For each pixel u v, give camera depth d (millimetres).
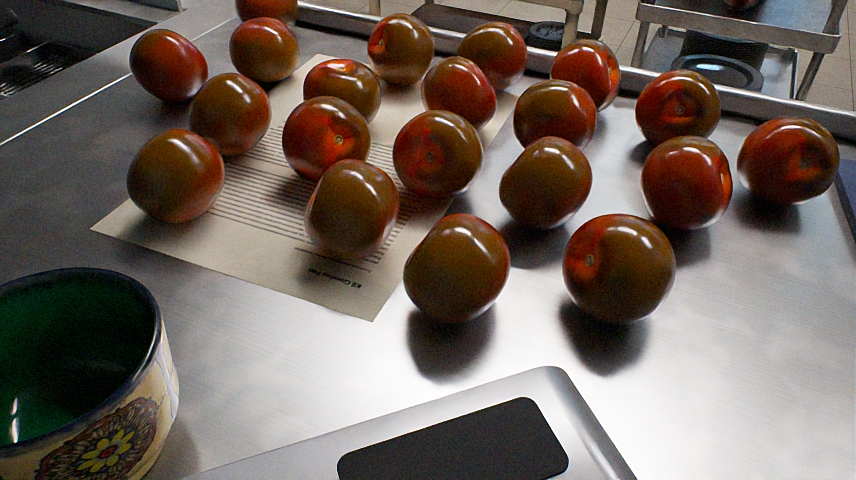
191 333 362
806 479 299
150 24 700
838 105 2398
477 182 476
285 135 441
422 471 120
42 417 303
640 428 319
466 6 3096
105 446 250
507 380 137
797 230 439
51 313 304
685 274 404
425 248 339
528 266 408
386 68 557
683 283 398
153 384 264
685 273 405
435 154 424
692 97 473
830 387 339
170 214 406
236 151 478
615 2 3163
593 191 470
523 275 401
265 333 362
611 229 344
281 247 418
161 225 433
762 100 538
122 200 454
